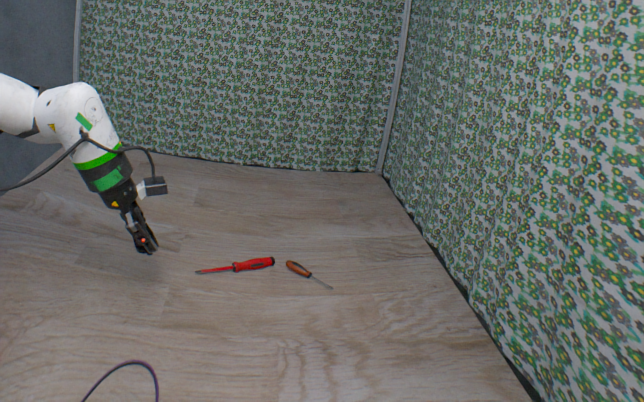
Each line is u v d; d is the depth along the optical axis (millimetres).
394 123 1327
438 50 1081
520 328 504
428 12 1179
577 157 463
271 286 670
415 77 1219
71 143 497
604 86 432
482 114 787
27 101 517
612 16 433
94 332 480
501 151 671
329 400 431
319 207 1069
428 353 508
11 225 672
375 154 1359
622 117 396
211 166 1281
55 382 419
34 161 1501
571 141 479
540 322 480
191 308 567
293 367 469
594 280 403
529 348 492
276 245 843
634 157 377
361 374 468
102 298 545
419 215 967
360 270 743
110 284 583
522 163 586
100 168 512
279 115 1334
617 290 382
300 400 428
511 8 721
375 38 1342
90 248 675
